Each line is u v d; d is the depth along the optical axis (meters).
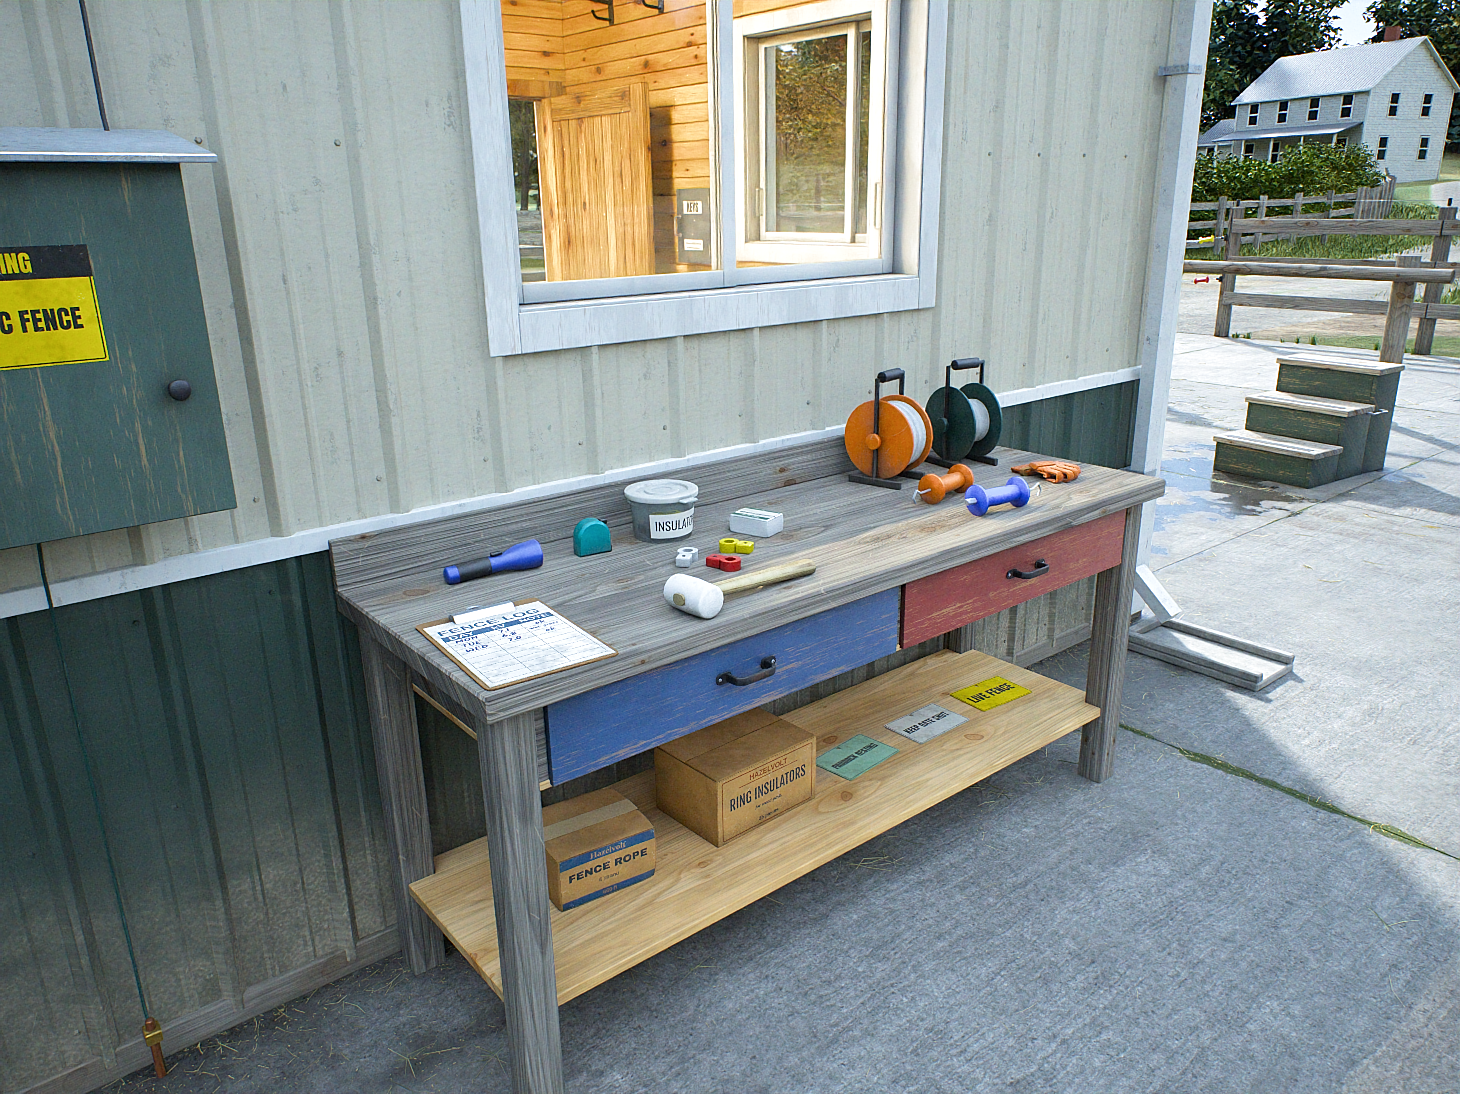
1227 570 4.576
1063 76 3.096
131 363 1.547
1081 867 2.585
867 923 2.399
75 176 1.452
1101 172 3.321
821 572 2.077
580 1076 1.994
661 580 2.049
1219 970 2.237
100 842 1.904
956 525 2.357
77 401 1.515
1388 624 3.985
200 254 1.785
